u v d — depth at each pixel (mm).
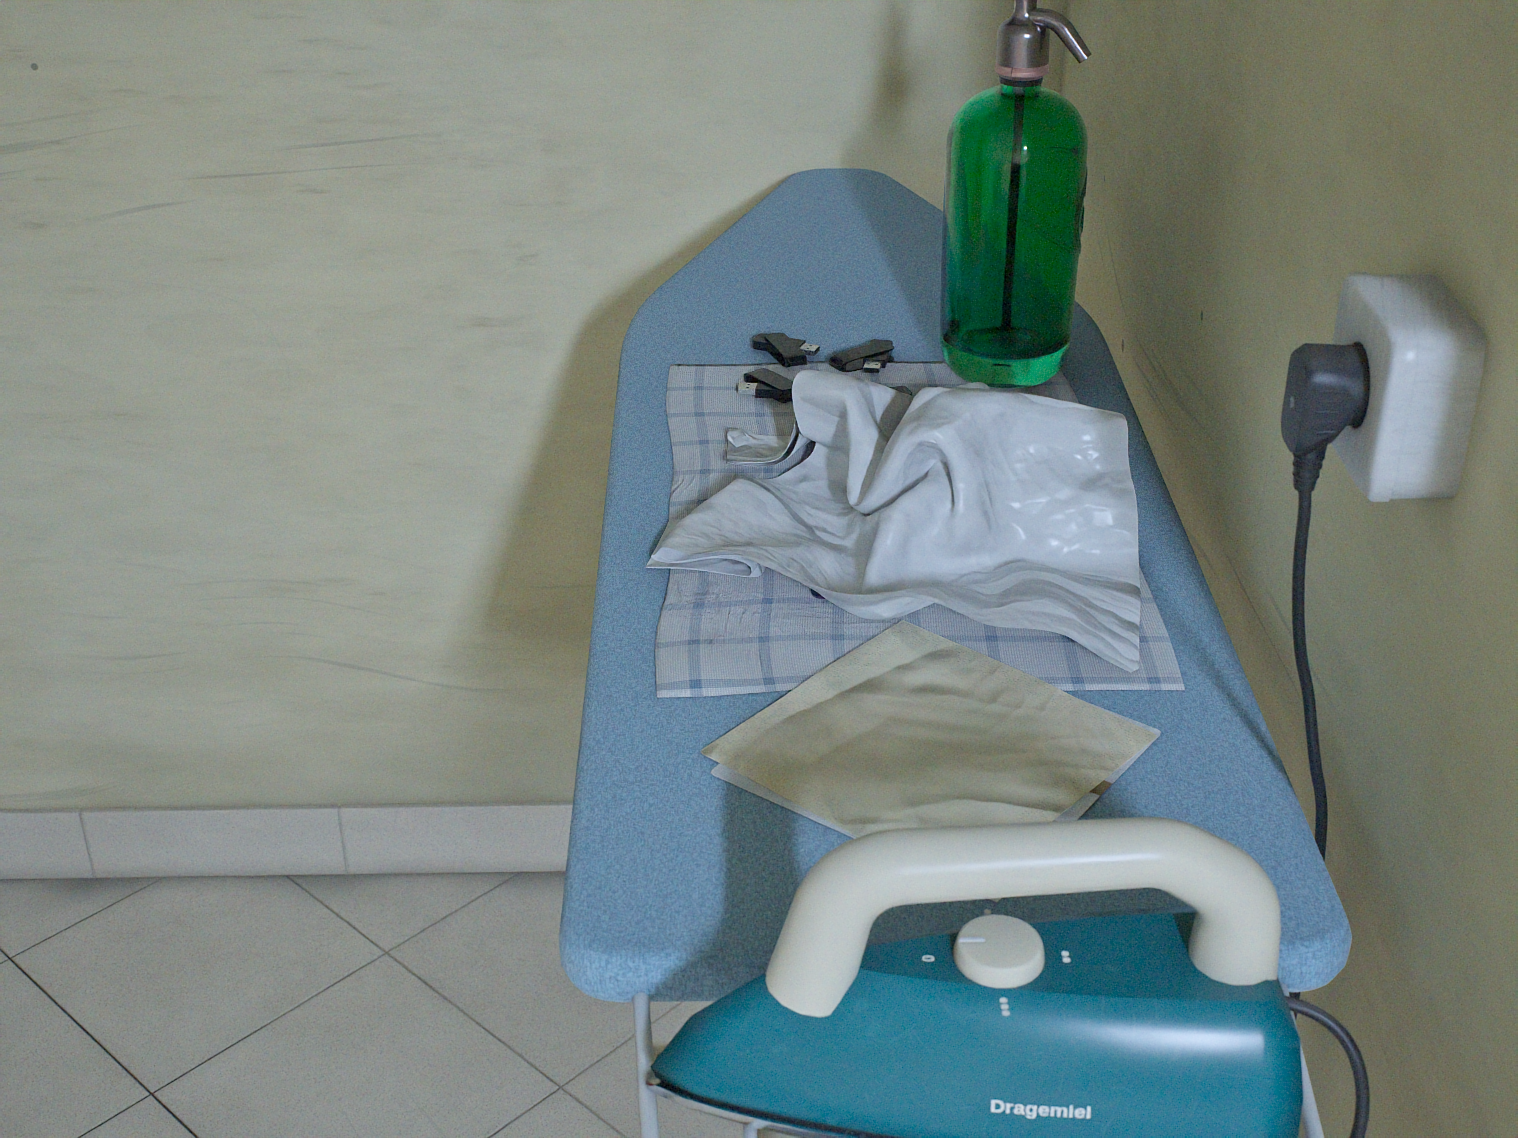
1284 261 1125
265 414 2031
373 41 1836
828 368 1466
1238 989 806
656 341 1513
